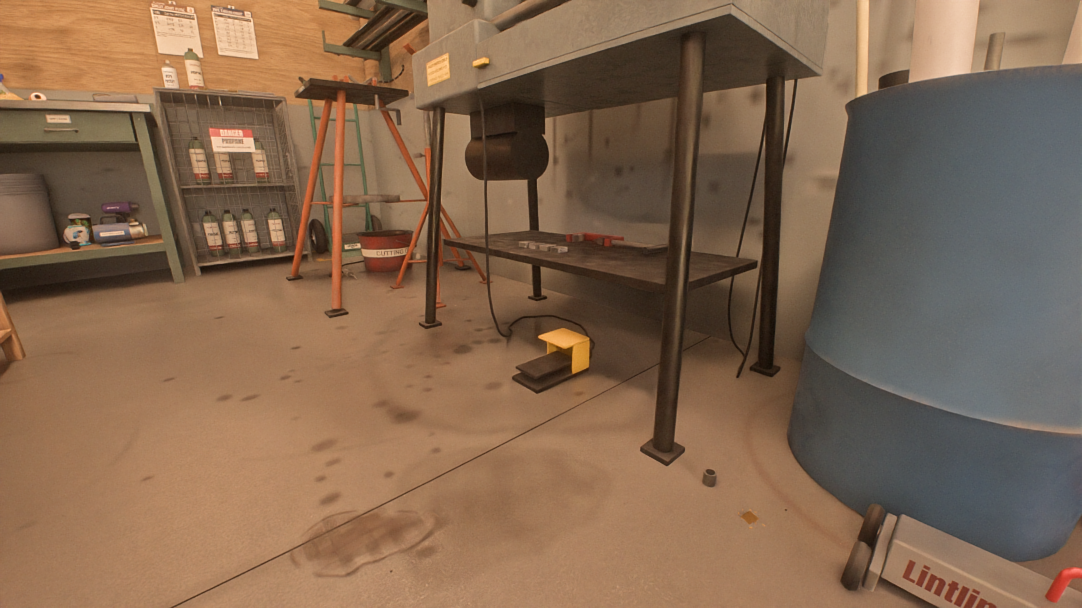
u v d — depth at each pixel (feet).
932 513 1.662
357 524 1.864
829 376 2.013
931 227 1.501
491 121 3.936
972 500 1.568
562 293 5.844
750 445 2.447
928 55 1.422
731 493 2.063
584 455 2.373
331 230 9.877
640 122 4.307
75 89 6.403
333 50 7.675
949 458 1.582
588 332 4.339
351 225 10.172
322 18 8.682
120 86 6.792
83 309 5.182
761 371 3.366
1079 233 1.216
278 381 3.244
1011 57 2.246
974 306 1.434
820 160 3.158
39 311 5.102
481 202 6.910
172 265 6.491
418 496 2.051
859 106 1.791
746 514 1.920
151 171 6.042
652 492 2.080
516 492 2.084
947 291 1.489
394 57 8.228
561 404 2.927
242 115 8.149
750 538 1.789
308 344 4.010
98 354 3.730
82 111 5.395
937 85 1.405
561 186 5.402
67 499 1.932
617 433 2.583
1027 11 2.145
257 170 8.085
